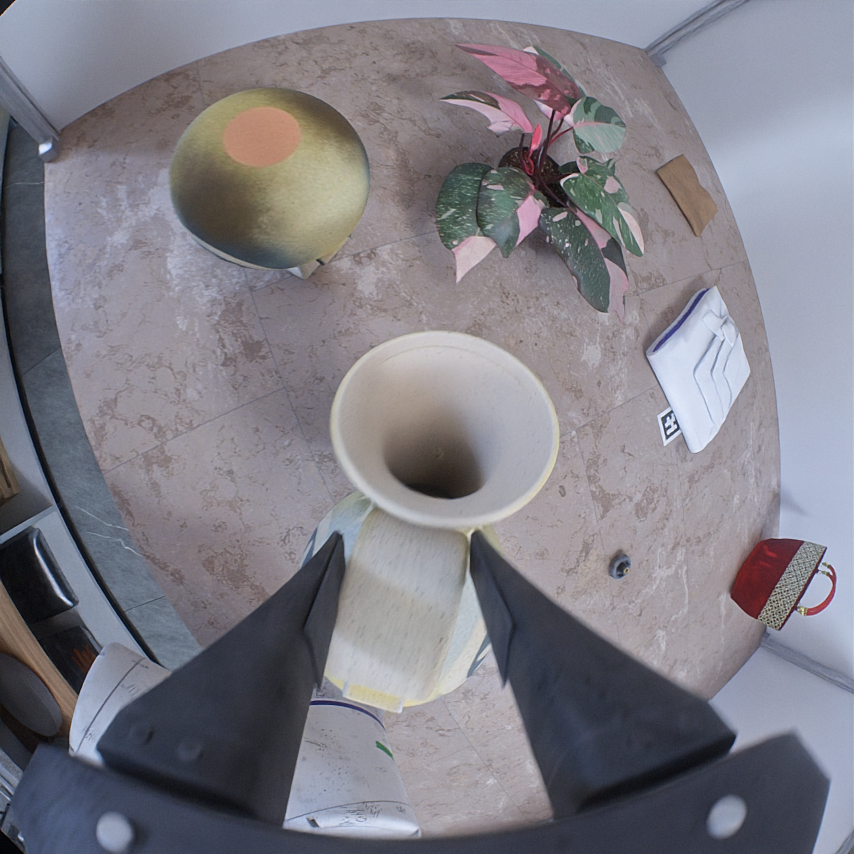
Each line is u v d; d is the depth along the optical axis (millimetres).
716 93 532
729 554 772
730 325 619
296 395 462
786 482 815
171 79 341
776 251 630
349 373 165
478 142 497
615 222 415
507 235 395
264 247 249
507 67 280
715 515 728
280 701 63
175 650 1067
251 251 250
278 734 57
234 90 380
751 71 412
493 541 272
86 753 147
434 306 502
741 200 652
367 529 147
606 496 614
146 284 387
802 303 620
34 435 855
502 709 604
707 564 741
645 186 598
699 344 608
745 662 940
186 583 432
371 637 126
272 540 466
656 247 612
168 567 424
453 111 481
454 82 475
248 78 382
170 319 403
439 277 500
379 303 481
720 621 809
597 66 552
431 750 570
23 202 715
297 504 472
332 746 302
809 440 712
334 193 246
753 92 447
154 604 1041
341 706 377
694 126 647
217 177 208
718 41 423
